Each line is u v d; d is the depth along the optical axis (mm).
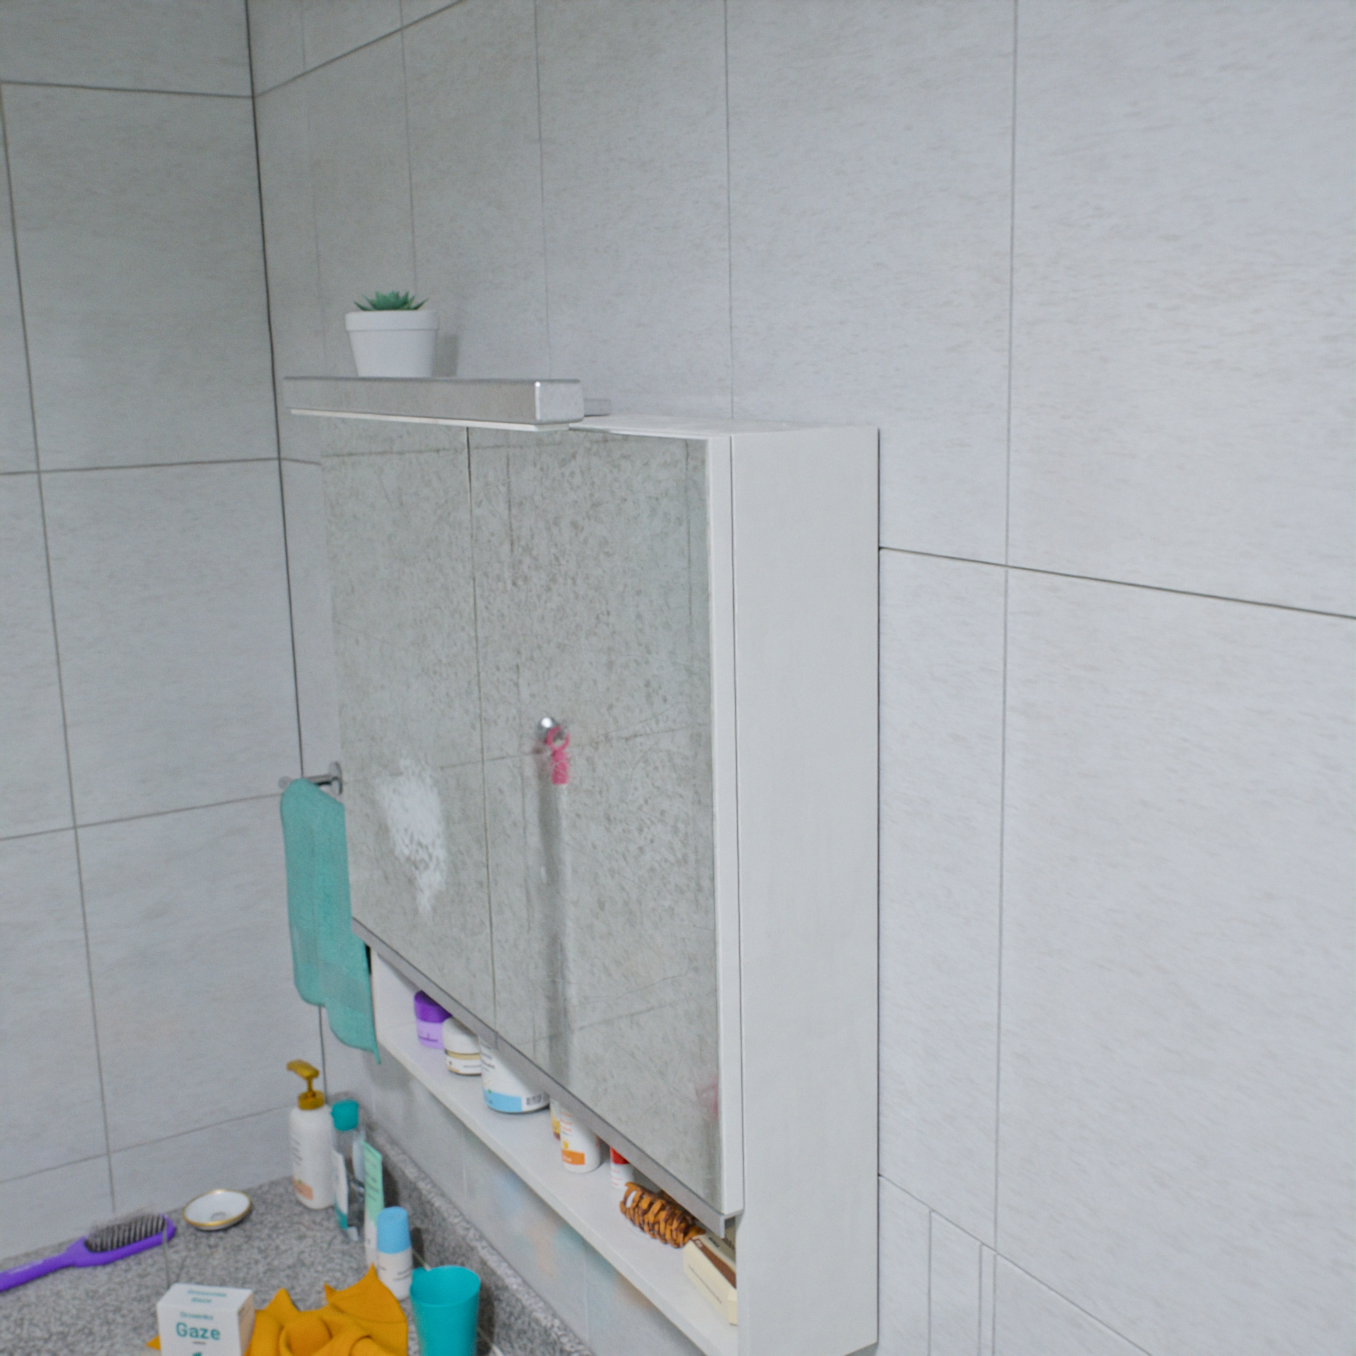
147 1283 1948
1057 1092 991
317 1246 2021
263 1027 2250
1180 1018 897
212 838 2169
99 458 2016
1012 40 914
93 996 2121
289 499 2124
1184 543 853
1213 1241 897
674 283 1251
